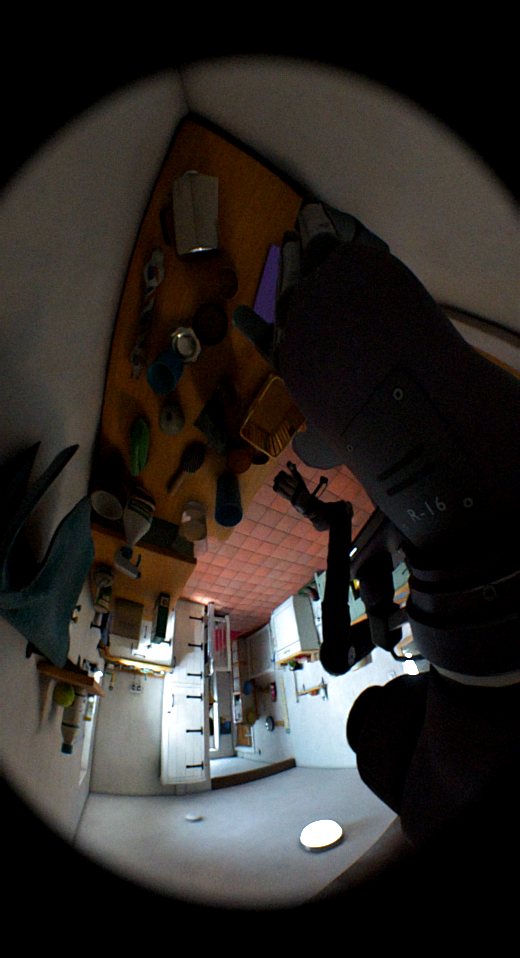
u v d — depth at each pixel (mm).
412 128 89
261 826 951
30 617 181
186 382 549
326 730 2203
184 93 159
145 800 1266
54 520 404
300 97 123
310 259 52
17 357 172
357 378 55
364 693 118
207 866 545
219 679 4569
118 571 826
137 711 1936
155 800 1308
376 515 674
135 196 250
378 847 407
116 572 830
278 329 98
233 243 374
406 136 102
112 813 890
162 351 492
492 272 155
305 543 2424
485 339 244
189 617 2863
